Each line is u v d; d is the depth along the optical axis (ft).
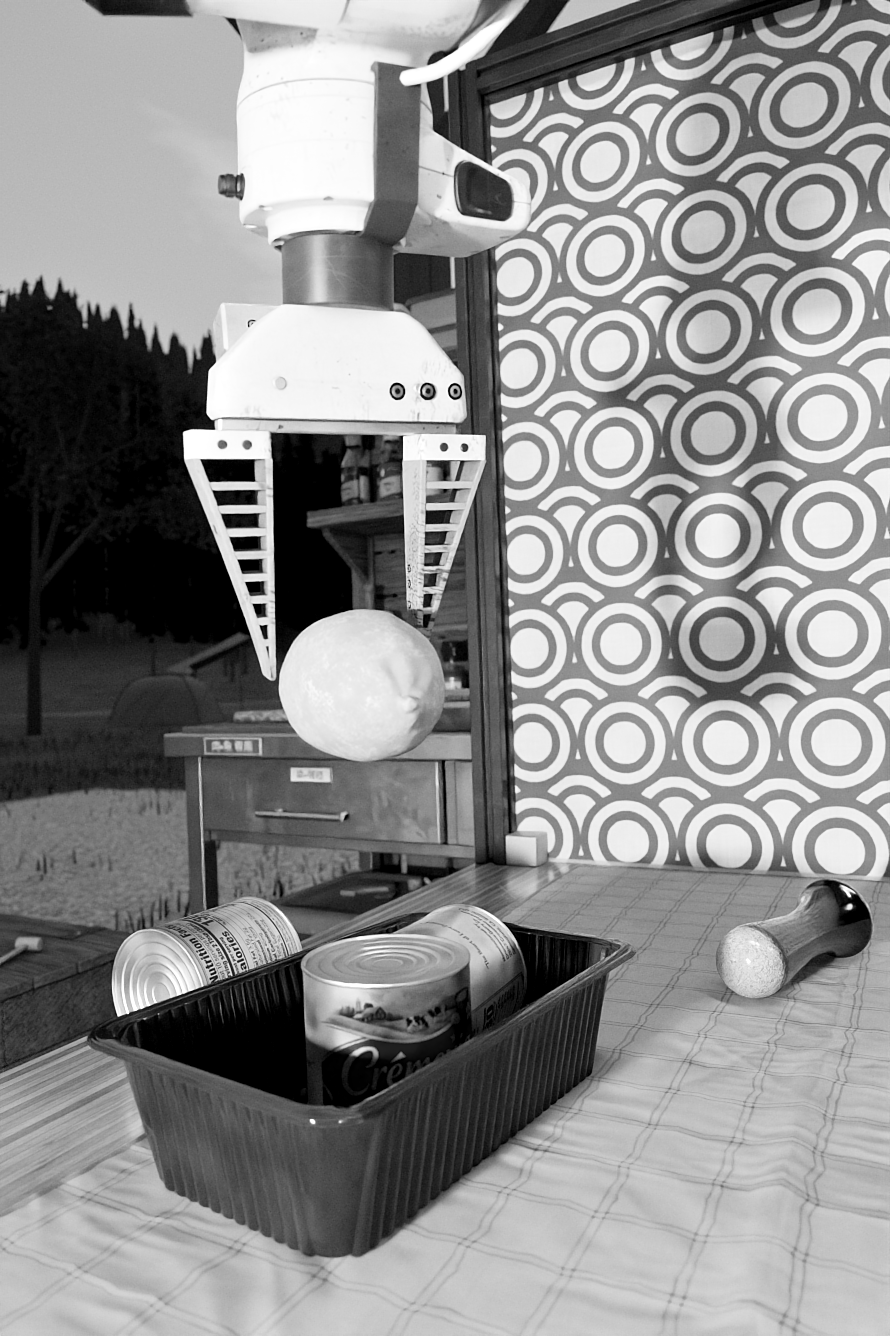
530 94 3.638
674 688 3.395
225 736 5.145
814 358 3.156
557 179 3.589
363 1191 1.130
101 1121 1.544
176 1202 1.285
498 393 3.682
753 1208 1.204
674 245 3.378
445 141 1.302
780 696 3.221
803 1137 1.376
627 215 3.459
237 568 1.382
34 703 62.270
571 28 3.419
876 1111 1.473
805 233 3.163
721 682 3.315
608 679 3.512
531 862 3.532
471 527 3.633
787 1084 1.582
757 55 3.228
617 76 3.470
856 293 3.090
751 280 3.251
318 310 1.338
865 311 3.078
